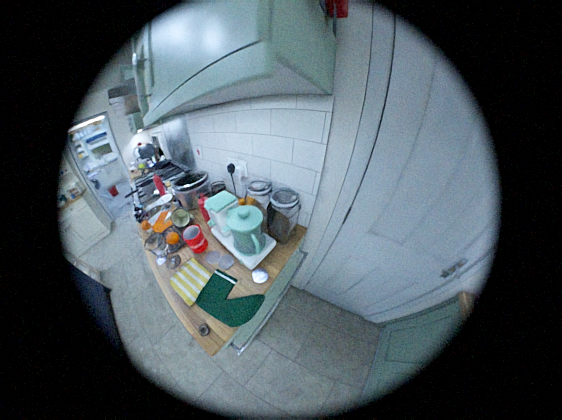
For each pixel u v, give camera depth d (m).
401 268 0.425
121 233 1.345
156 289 0.899
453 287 0.252
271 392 0.387
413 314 0.454
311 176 0.456
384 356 0.417
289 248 0.512
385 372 0.302
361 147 0.320
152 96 0.239
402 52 0.128
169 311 0.771
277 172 0.533
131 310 0.625
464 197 0.181
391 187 0.331
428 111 0.175
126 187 2.596
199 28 0.073
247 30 0.063
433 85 0.132
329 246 0.616
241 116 0.476
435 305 0.337
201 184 0.648
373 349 0.573
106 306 0.476
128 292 0.750
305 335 0.767
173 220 0.511
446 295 0.284
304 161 0.441
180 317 0.257
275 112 0.396
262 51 0.073
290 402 0.320
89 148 1.688
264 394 0.371
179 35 0.093
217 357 0.566
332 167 0.404
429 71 0.115
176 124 0.851
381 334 0.654
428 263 0.331
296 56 0.113
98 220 1.064
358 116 0.280
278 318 0.891
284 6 0.055
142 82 0.332
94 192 1.084
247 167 0.618
